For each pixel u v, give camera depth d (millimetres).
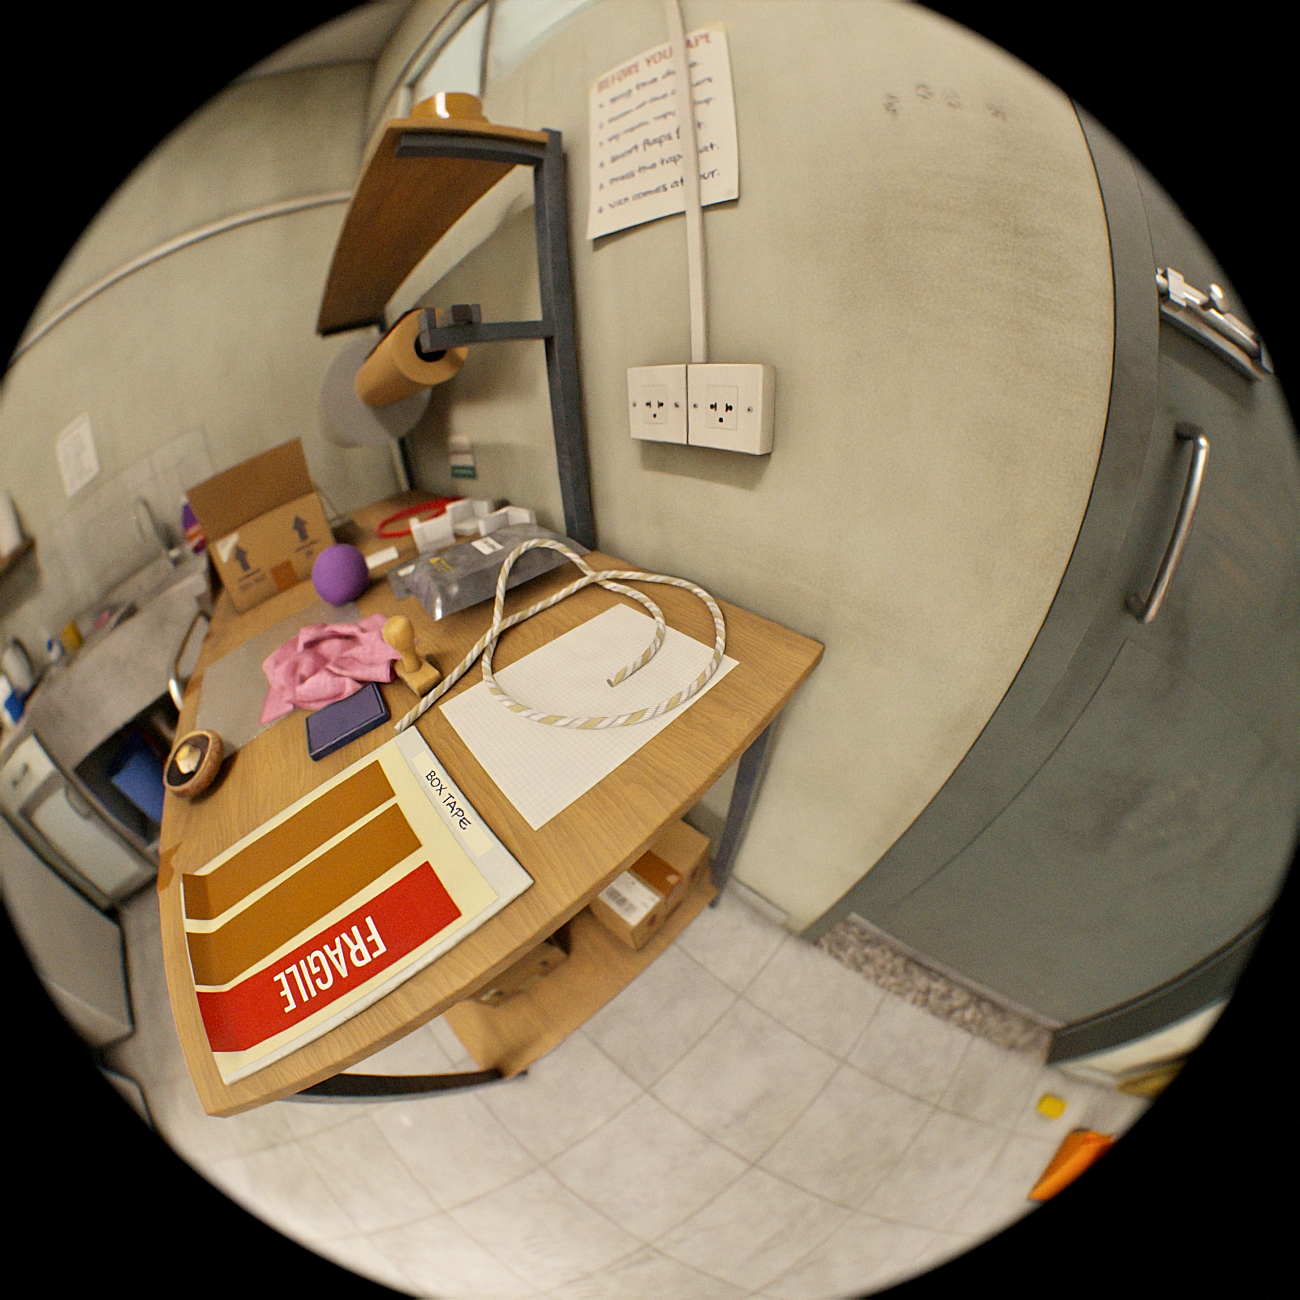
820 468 323
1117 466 127
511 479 729
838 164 144
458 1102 417
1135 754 212
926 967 597
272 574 578
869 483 296
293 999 118
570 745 305
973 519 241
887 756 401
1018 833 370
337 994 131
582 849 234
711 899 729
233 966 117
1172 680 162
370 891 193
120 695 463
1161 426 107
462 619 466
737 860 776
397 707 343
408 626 336
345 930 167
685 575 516
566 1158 337
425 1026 559
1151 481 139
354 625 415
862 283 206
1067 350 120
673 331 349
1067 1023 268
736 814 556
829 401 285
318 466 1138
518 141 213
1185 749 147
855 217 171
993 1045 360
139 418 478
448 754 298
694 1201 241
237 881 170
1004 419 187
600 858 229
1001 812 388
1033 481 190
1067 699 284
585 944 658
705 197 229
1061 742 298
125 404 401
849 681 402
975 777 315
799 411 309
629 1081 500
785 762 535
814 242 208
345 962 150
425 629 453
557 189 286
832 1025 550
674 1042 572
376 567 636
